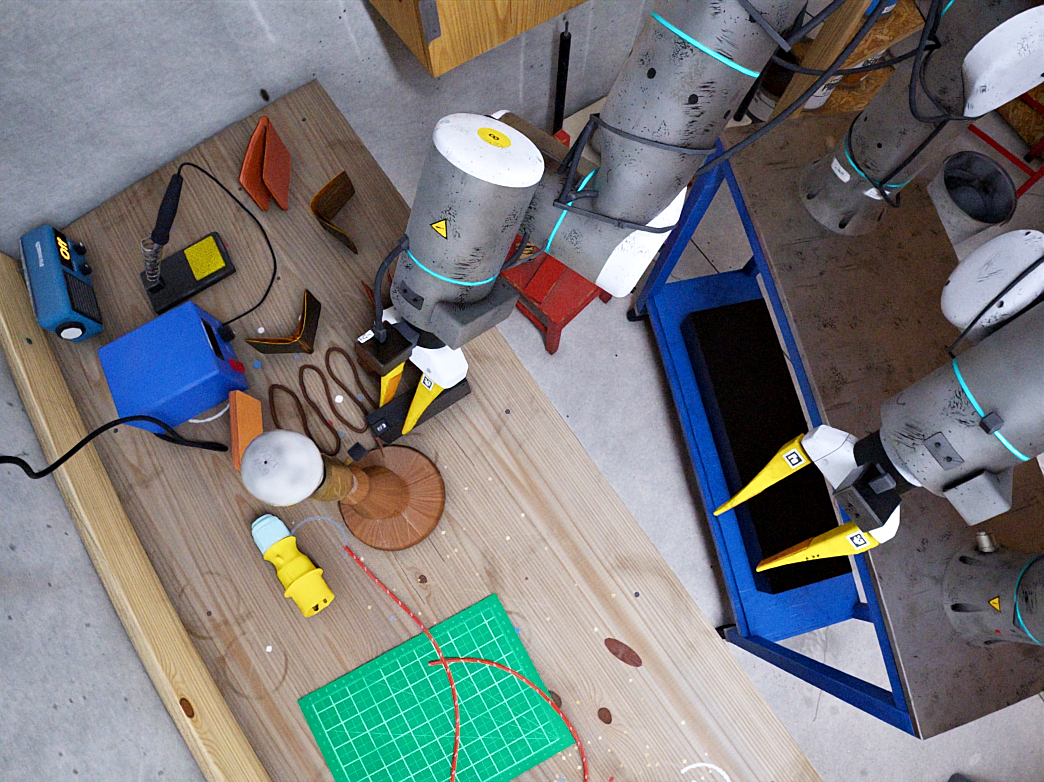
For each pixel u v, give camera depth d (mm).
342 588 740
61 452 694
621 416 1724
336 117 913
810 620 1384
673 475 1685
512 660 721
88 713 515
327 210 839
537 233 544
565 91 1314
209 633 721
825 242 902
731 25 386
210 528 754
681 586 750
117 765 506
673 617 740
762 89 1668
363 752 690
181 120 862
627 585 749
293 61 900
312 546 752
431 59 754
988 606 703
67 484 675
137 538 743
